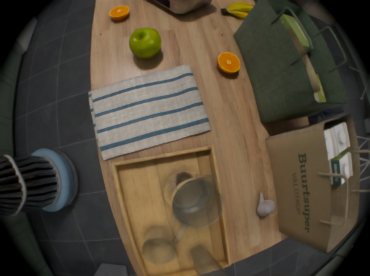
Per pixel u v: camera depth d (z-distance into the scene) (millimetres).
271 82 426
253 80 510
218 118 505
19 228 846
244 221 491
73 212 1201
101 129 449
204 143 493
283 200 471
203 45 521
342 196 381
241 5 516
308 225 356
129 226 414
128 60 483
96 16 479
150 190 456
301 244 1472
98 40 474
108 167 451
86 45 1327
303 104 329
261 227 497
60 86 1266
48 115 1231
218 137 500
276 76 398
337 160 333
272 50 376
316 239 318
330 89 375
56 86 1259
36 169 772
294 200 416
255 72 486
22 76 1192
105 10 486
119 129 458
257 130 520
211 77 514
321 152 300
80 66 1306
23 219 956
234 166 500
